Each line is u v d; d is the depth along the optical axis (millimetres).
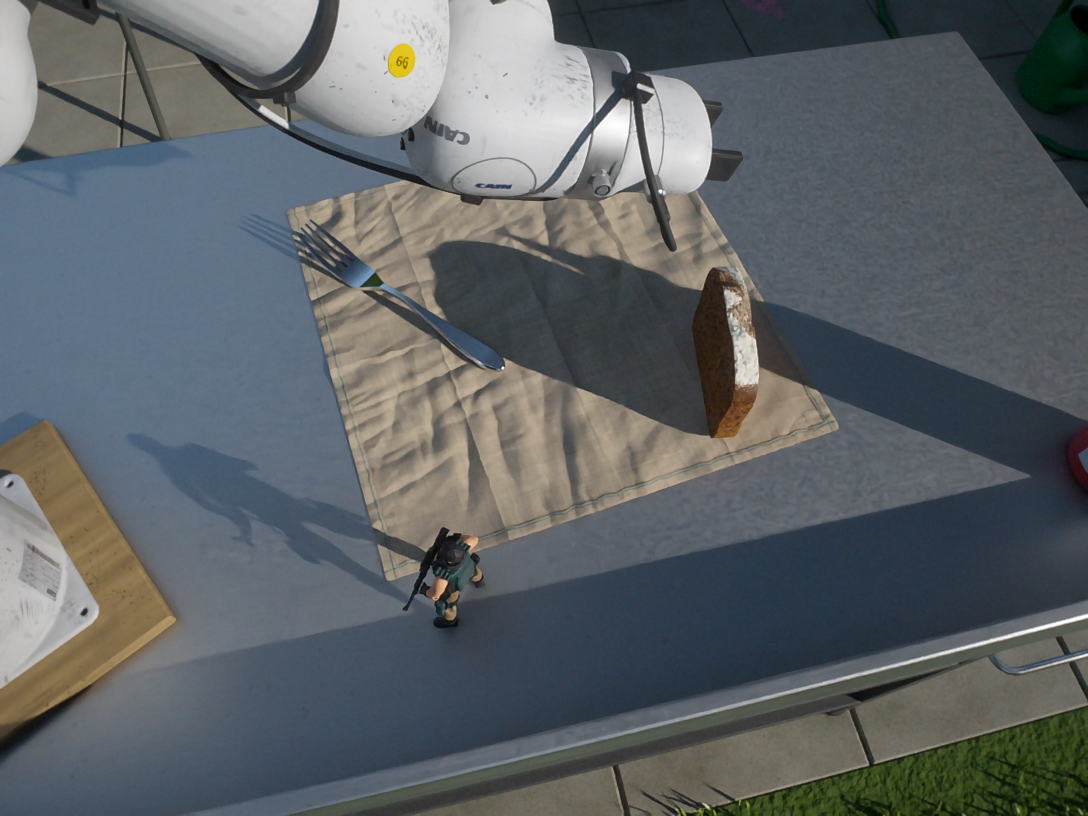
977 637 446
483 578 514
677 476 555
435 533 532
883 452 568
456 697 483
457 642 499
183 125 1978
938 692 1349
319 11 270
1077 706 1341
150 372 590
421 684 486
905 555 531
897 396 590
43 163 692
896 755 1300
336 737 471
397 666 491
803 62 772
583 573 522
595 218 668
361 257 644
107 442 562
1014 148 720
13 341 602
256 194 677
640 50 2142
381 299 625
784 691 430
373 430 569
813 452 567
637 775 1280
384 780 406
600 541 532
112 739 467
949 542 536
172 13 250
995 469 563
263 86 299
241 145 705
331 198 675
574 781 1274
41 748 464
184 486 547
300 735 471
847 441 572
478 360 591
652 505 545
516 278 636
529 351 603
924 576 524
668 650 498
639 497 548
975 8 2263
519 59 371
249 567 520
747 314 517
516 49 372
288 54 278
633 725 421
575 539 533
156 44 2127
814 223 671
